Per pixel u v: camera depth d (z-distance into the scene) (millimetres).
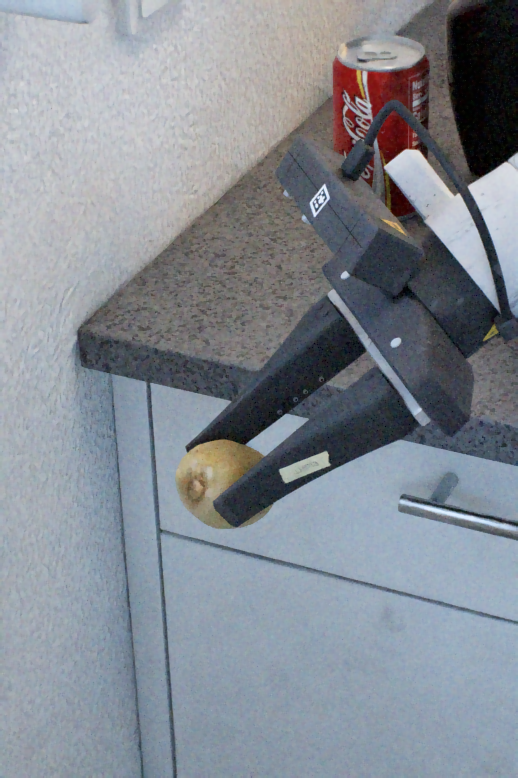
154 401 1334
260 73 1468
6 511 1250
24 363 1233
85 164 1252
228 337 1263
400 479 1275
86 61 1226
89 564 1374
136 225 1334
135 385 1335
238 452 1008
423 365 940
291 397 1038
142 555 1412
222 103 1419
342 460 981
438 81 1610
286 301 1302
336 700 1398
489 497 1251
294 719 1426
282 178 1001
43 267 1230
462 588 1297
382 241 906
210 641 1425
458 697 1346
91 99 1242
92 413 1331
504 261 964
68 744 1402
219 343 1257
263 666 1414
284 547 1348
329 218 943
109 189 1288
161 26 1308
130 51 1276
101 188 1278
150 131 1325
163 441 1349
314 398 1221
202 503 999
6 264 1188
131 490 1385
